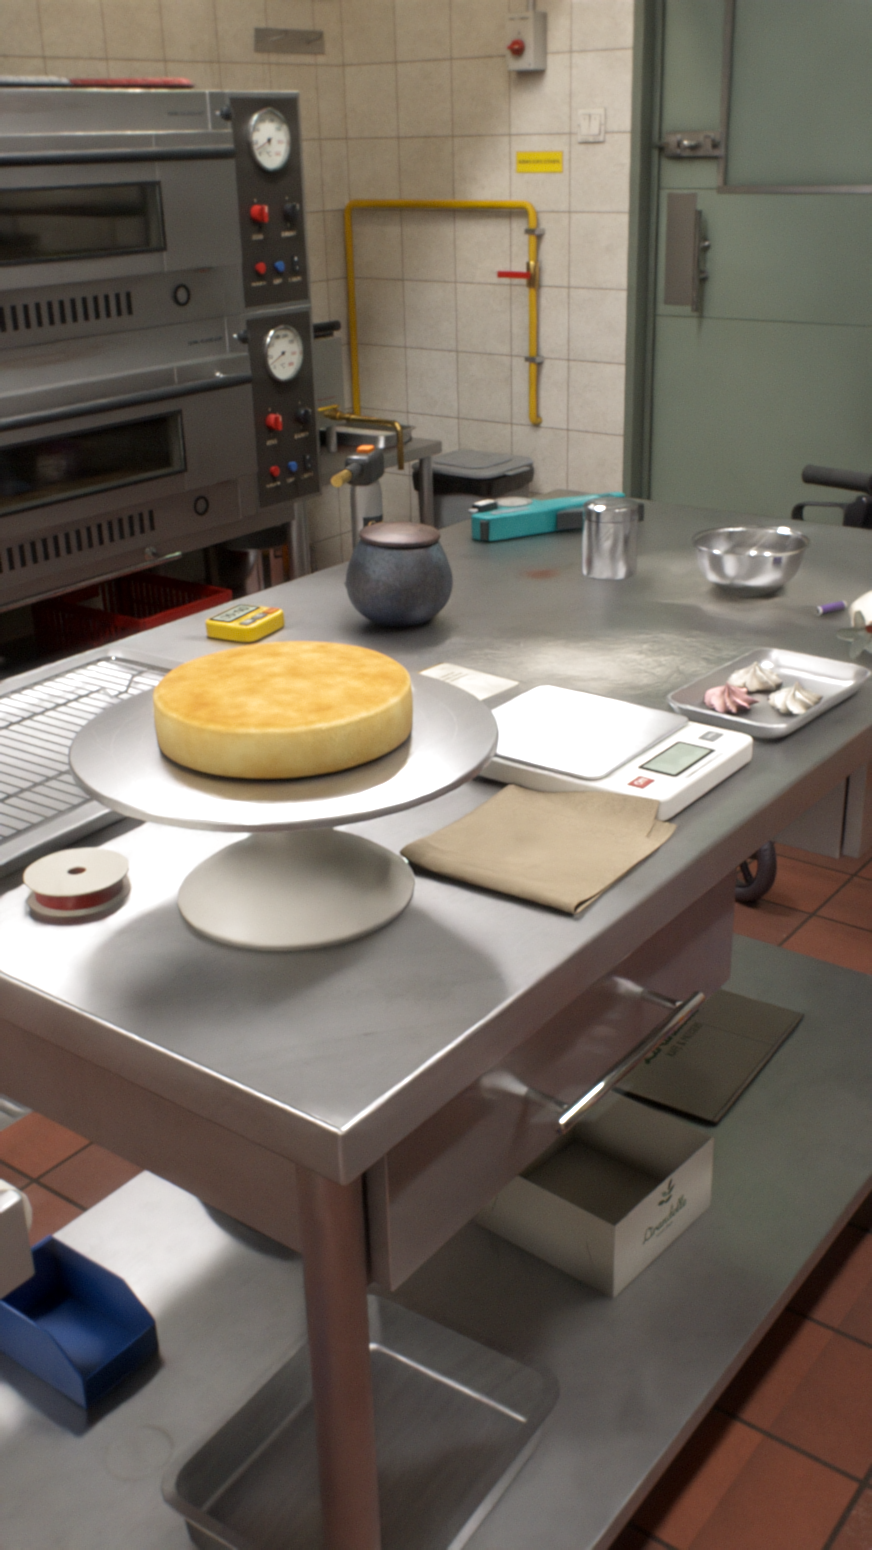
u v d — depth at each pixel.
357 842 1.101
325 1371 0.961
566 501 2.089
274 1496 1.417
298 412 3.437
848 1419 1.773
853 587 1.792
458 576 1.877
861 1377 1.831
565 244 4.206
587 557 1.851
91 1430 1.496
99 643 3.562
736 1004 2.176
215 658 1.075
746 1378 1.834
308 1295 0.946
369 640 1.647
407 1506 1.403
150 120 2.936
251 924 1.028
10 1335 1.568
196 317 3.141
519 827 1.186
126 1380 1.554
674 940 1.188
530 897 1.074
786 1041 2.099
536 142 4.157
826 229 3.830
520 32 4.002
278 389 3.381
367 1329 0.965
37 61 3.650
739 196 3.938
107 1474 1.446
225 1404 1.522
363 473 1.764
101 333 2.952
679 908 1.134
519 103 4.149
